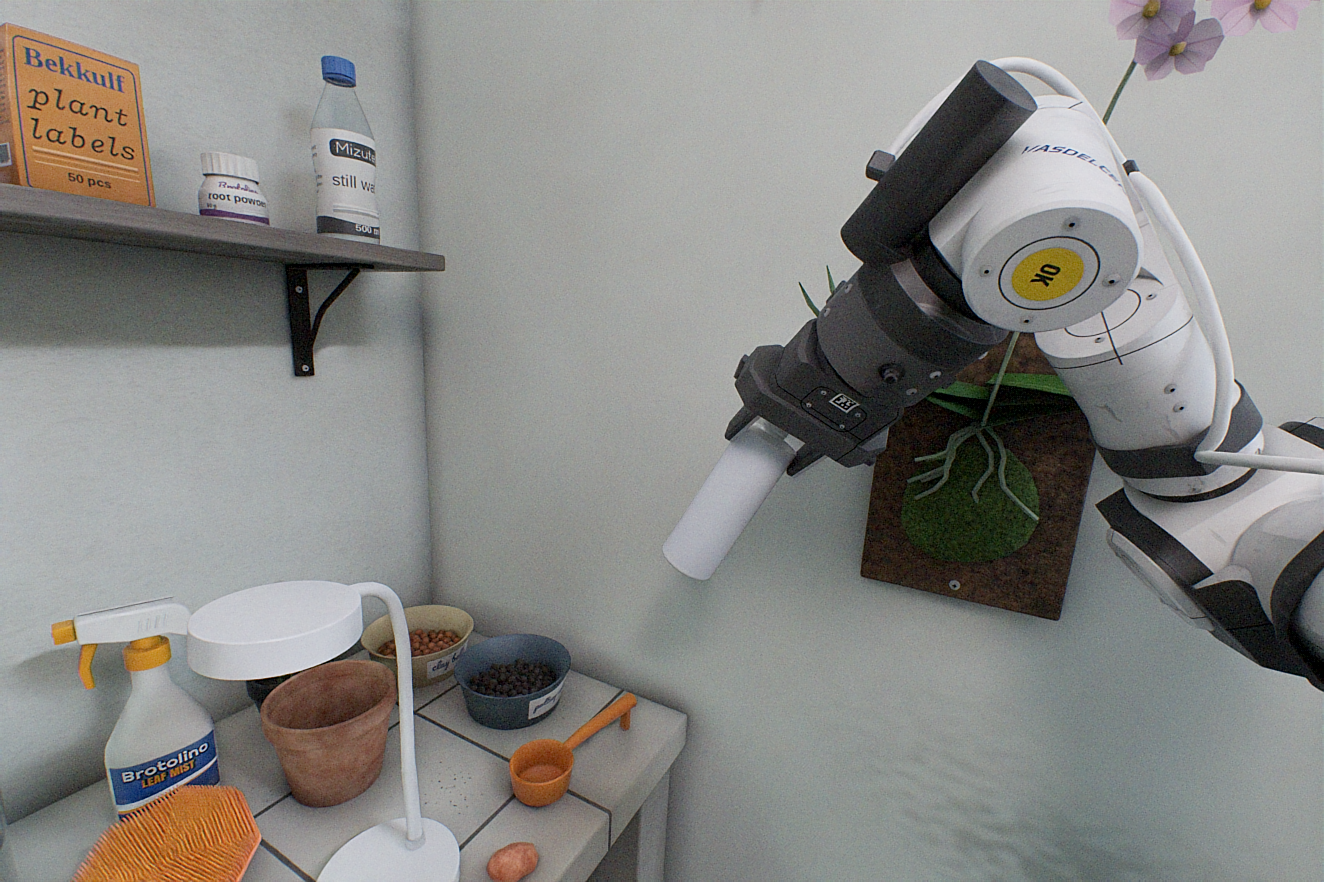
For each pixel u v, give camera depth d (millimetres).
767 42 586
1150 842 539
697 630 743
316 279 743
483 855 540
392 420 873
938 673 607
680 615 752
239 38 633
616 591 796
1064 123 265
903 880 664
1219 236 449
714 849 789
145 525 621
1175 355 290
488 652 799
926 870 648
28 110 431
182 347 627
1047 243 235
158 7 569
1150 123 458
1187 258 289
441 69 794
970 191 278
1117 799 546
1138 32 348
